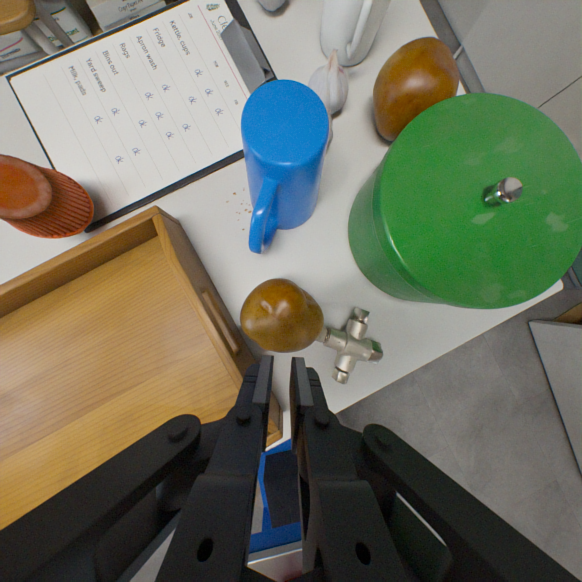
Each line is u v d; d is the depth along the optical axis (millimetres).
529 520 1004
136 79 236
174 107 237
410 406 993
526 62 810
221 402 227
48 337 222
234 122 239
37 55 661
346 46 226
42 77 232
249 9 248
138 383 224
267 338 178
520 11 768
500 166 162
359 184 249
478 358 1012
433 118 162
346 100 250
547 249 163
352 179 248
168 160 235
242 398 73
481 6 920
